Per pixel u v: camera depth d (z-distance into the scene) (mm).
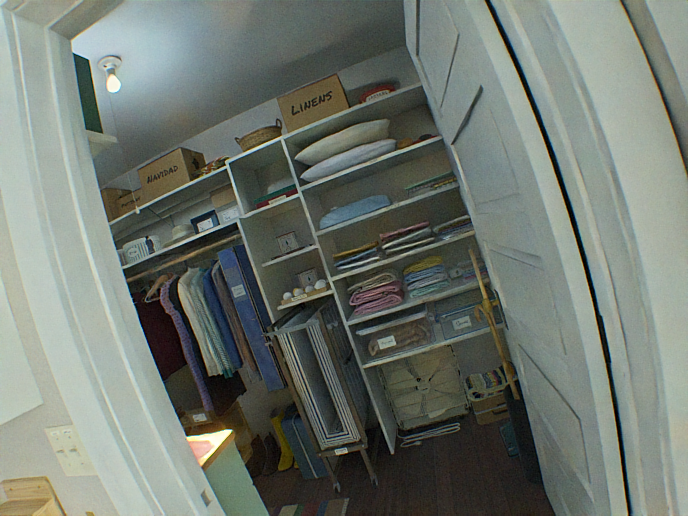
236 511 962
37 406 627
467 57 695
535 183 591
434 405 2434
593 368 589
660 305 411
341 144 2152
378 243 2539
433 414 2433
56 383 583
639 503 521
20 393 575
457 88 878
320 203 2574
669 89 384
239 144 2421
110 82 1434
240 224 2158
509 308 1265
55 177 610
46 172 590
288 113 2214
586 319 585
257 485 2313
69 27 670
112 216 2527
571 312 606
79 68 924
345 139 2141
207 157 2688
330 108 2175
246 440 2848
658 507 475
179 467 669
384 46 2320
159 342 2492
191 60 1737
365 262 2241
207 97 2191
